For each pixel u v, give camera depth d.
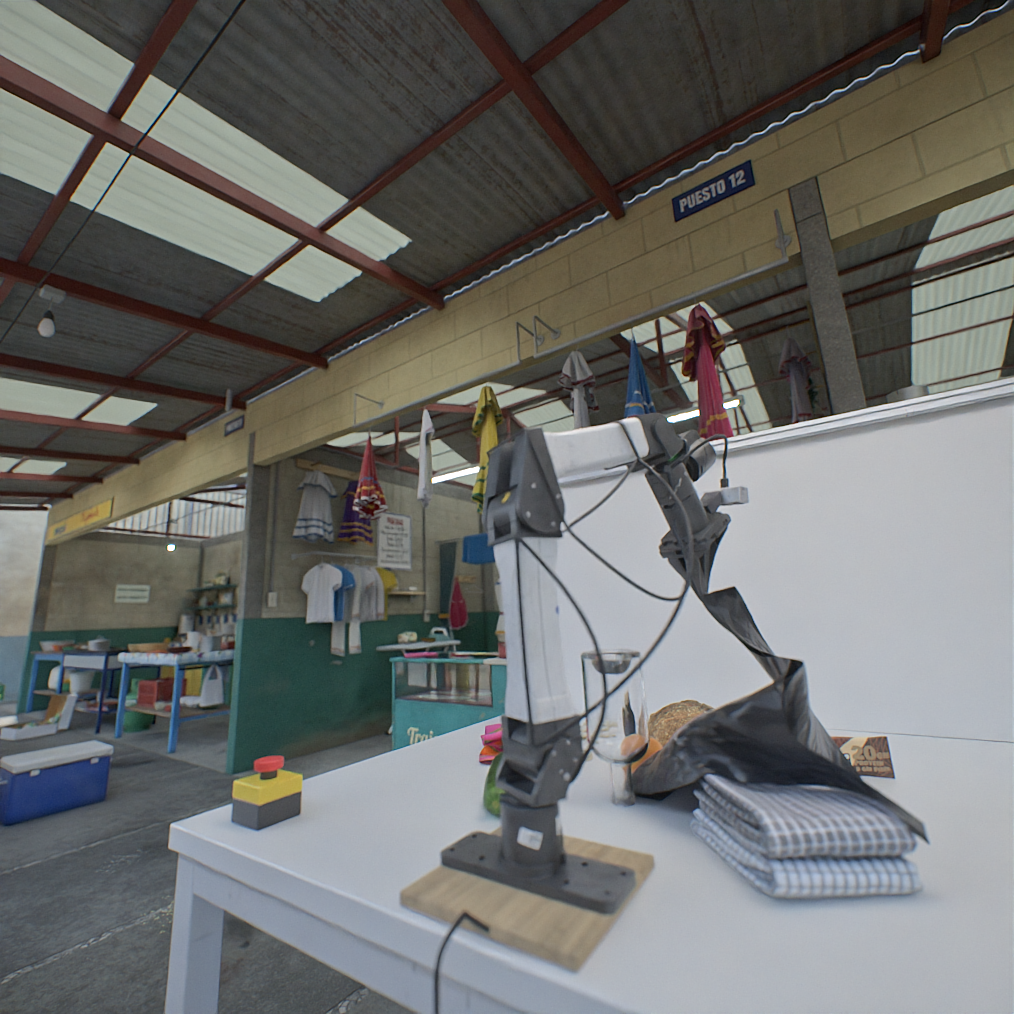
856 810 0.501
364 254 2.685
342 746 4.532
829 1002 0.349
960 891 0.474
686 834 0.618
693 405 7.402
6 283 2.602
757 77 1.972
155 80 1.726
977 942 0.404
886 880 0.465
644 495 1.422
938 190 1.771
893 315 5.595
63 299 2.843
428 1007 0.452
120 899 2.097
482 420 2.650
